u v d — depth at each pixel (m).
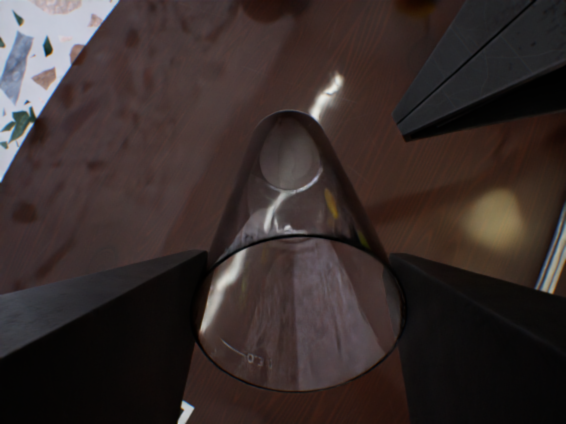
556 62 0.088
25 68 0.450
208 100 0.507
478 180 0.471
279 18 0.523
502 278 0.449
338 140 0.489
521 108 0.132
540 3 0.086
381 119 0.491
